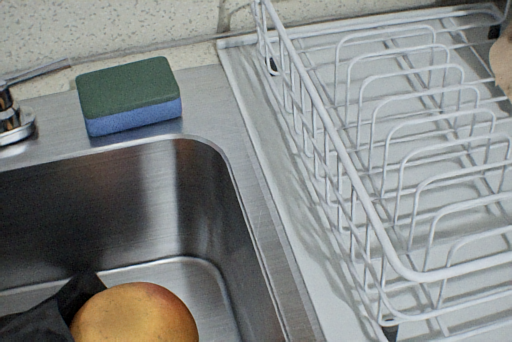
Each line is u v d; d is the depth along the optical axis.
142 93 0.725
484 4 0.859
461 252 0.618
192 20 0.820
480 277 0.600
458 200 0.658
